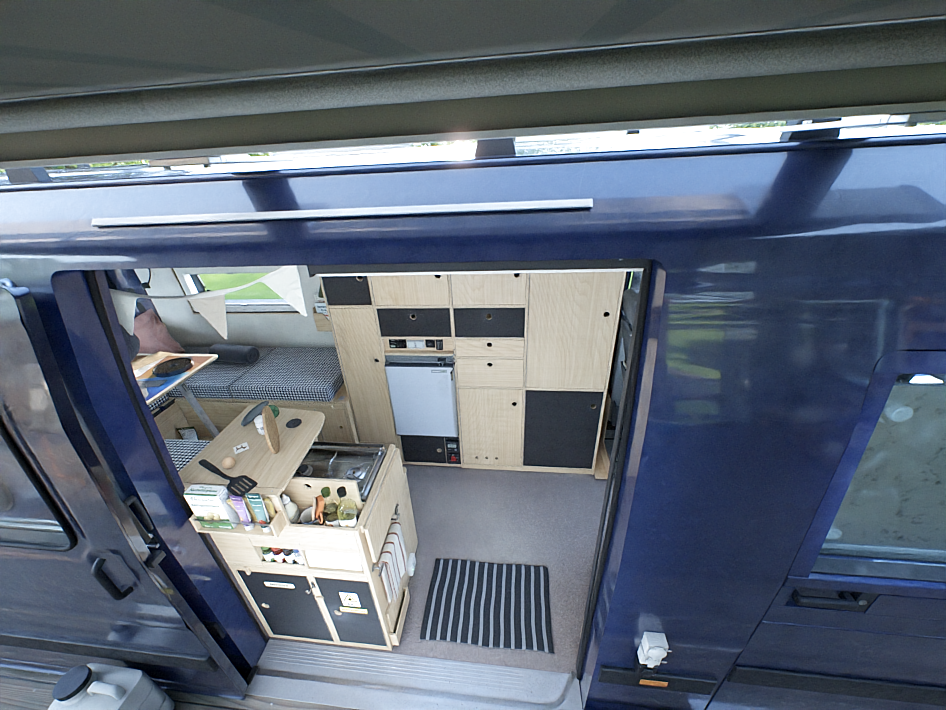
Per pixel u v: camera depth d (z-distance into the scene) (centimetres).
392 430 260.6
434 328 218.5
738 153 71.7
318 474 157.6
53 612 134.2
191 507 127.7
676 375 80.1
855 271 70.3
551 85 53.1
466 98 58.2
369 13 24.9
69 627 140.7
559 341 213.3
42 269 91.7
